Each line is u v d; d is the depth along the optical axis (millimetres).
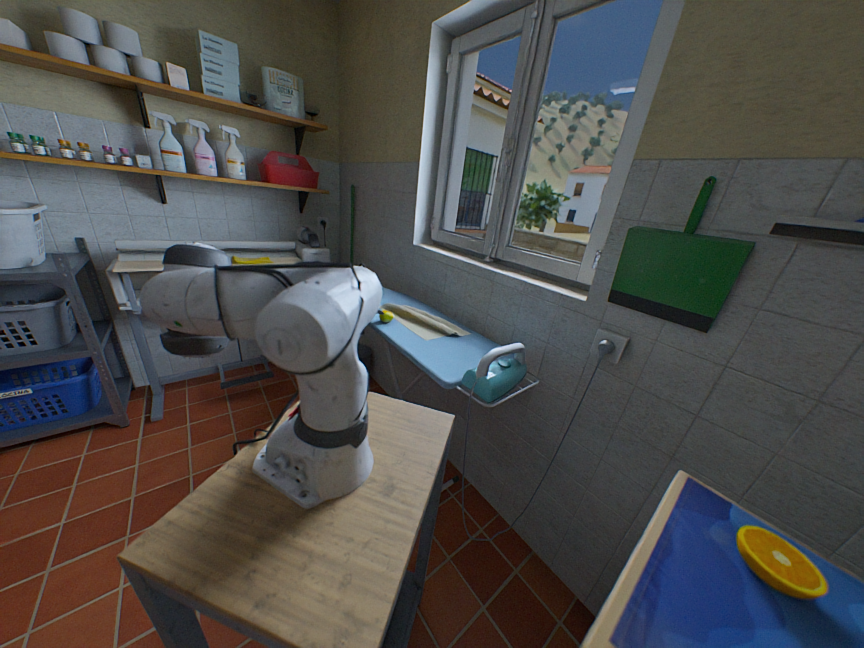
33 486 1281
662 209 752
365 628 364
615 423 934
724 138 647
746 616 331
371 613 378
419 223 1600
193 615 505
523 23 1045
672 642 302
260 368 2287
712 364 725
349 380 441
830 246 561
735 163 640
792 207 589
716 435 741
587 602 1122
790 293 609
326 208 2253
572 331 994
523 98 1076
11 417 1382
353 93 1866
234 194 1872
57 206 1450
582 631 1062
